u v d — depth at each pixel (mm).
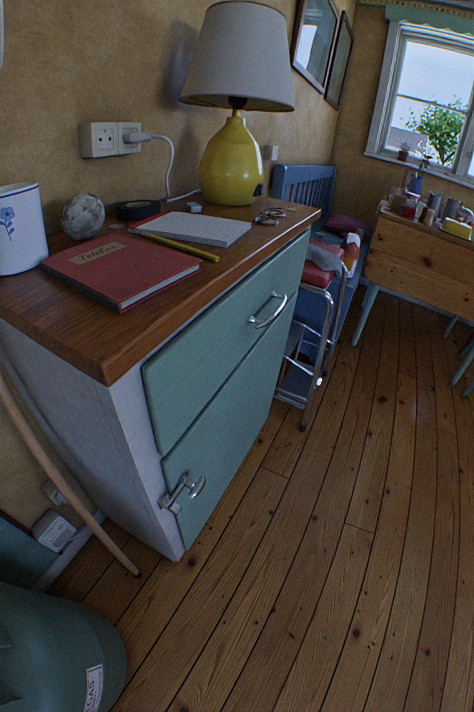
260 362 606
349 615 596
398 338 1685
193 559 711
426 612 577
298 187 1271
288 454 1023
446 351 1634
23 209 235
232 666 489
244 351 471
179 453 366
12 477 431
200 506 591
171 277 258
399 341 1660
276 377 879
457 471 970
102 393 221
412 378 1404
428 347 1646
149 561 689
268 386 805
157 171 520
